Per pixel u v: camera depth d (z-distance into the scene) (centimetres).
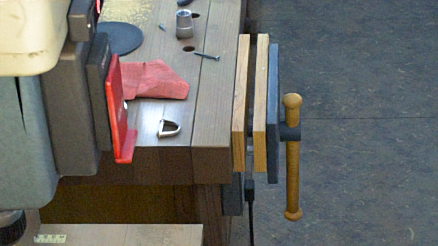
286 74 334.5
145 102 170.0
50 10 81.7
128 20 192.6
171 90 170.4
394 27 355.9
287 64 339.4
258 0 375.8
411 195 282.1
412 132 305.7
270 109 167.5
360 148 300.4
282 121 179.9
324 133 307.2
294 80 331.4
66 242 135.2
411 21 358.7
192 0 197.0
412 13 363.2
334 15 364.5
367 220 274.5
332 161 296.0
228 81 174.1
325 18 363.0
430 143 300.9
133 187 224.9
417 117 311.8
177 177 163.5
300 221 275.3
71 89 91.5
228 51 182.0
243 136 163.1
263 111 166.5
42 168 94.5
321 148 301.3
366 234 270.0
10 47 81.8
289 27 359.0
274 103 168.8
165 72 176.9
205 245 221.6
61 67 90.2
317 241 268.6
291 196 188.0
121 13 194.7
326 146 302.0
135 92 170.5
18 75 83.8
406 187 285.0
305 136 306.4
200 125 164.0
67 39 91.6
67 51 89.9
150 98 170.9
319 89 326.6
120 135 97.9
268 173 170.7
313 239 269.3
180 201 214.5
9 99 89.7
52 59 83.9
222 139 160.7
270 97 170.3
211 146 159.6
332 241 268.4
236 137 163.2
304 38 352.5
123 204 227.9
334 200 281.8
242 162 166.1
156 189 224.9
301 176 291.0
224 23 190.1
